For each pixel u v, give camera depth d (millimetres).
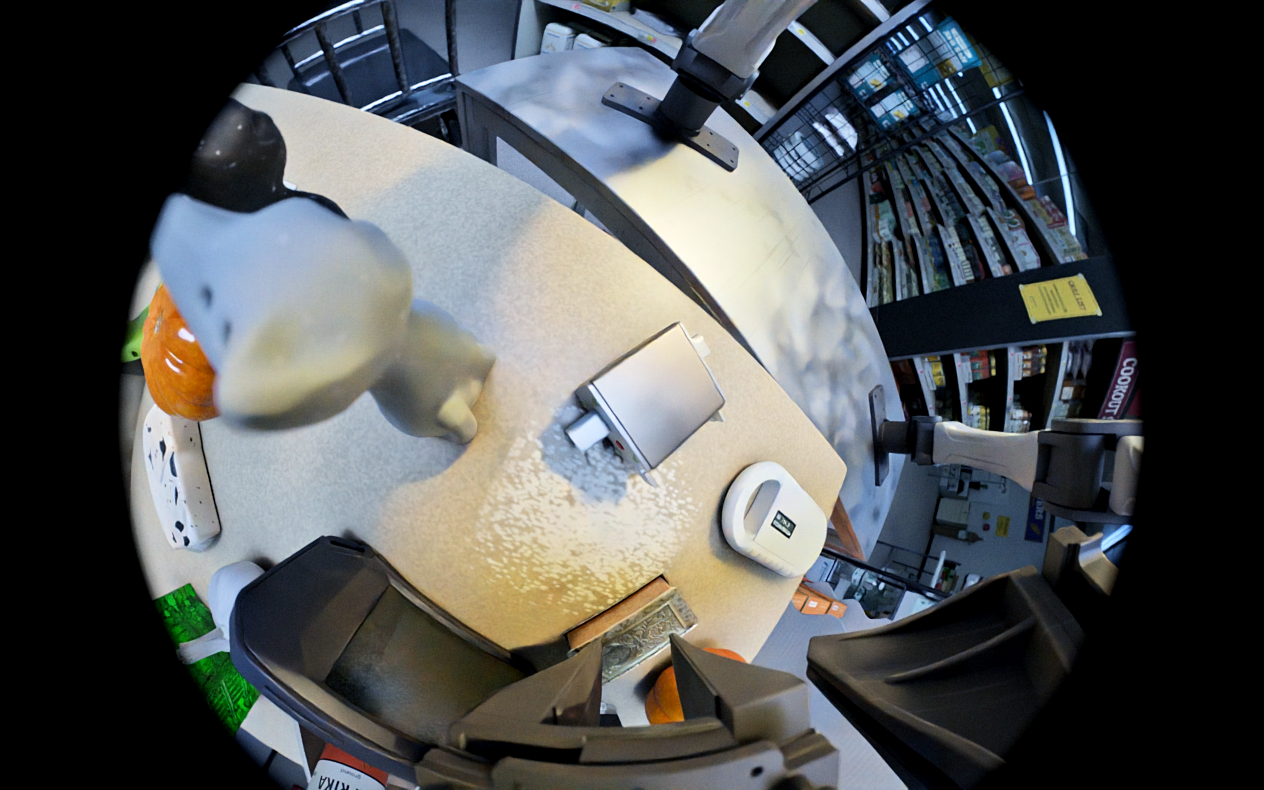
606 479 130
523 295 116
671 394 109
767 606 180
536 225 116
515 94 162
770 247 282
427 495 100
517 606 113
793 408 182
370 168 76
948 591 2509
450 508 104
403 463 96
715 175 254
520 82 162
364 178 75
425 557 98
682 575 148
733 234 259
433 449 101
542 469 120
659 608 122
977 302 679
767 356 271
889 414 429
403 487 95
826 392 318
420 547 97
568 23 430
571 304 124
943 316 881
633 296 136
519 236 113
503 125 186
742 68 109
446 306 102
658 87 229
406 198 88
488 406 111
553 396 122
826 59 275
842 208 1765
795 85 580
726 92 151
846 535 412
